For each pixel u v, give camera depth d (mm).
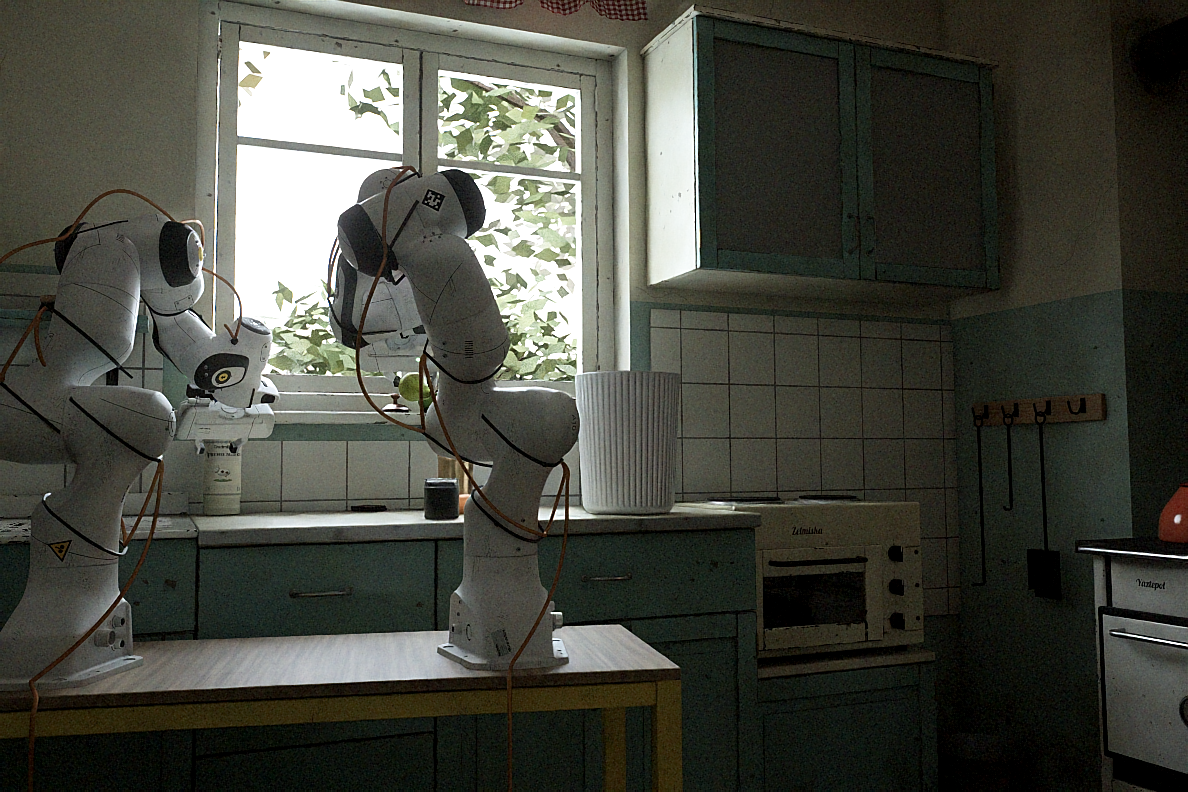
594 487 2174
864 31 3156
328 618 1857
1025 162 2945
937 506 3132
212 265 2476
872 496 3042
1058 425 2818
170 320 1967
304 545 1850
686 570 2141
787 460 2937
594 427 2174
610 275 2881
